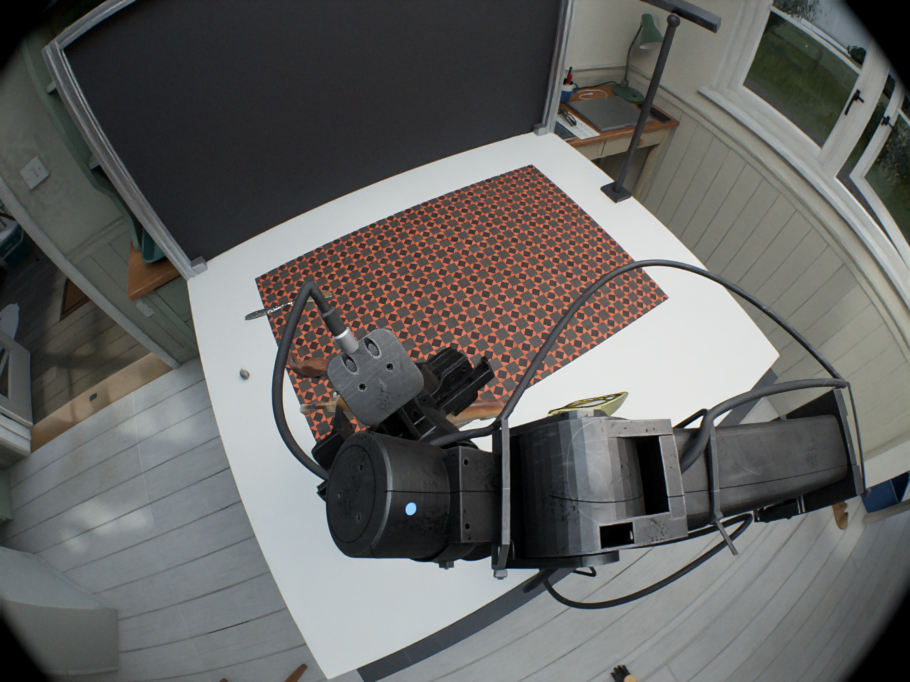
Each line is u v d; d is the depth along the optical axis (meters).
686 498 0.157
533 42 0.756
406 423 0.238
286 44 0.524
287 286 0.755
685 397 0.631
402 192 0.882
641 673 1.023
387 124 0.782
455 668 1.087
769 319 1.401
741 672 0.938
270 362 0.674
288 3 0.462
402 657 0.448
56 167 0.698
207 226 0.732
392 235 0.813
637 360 0.668
